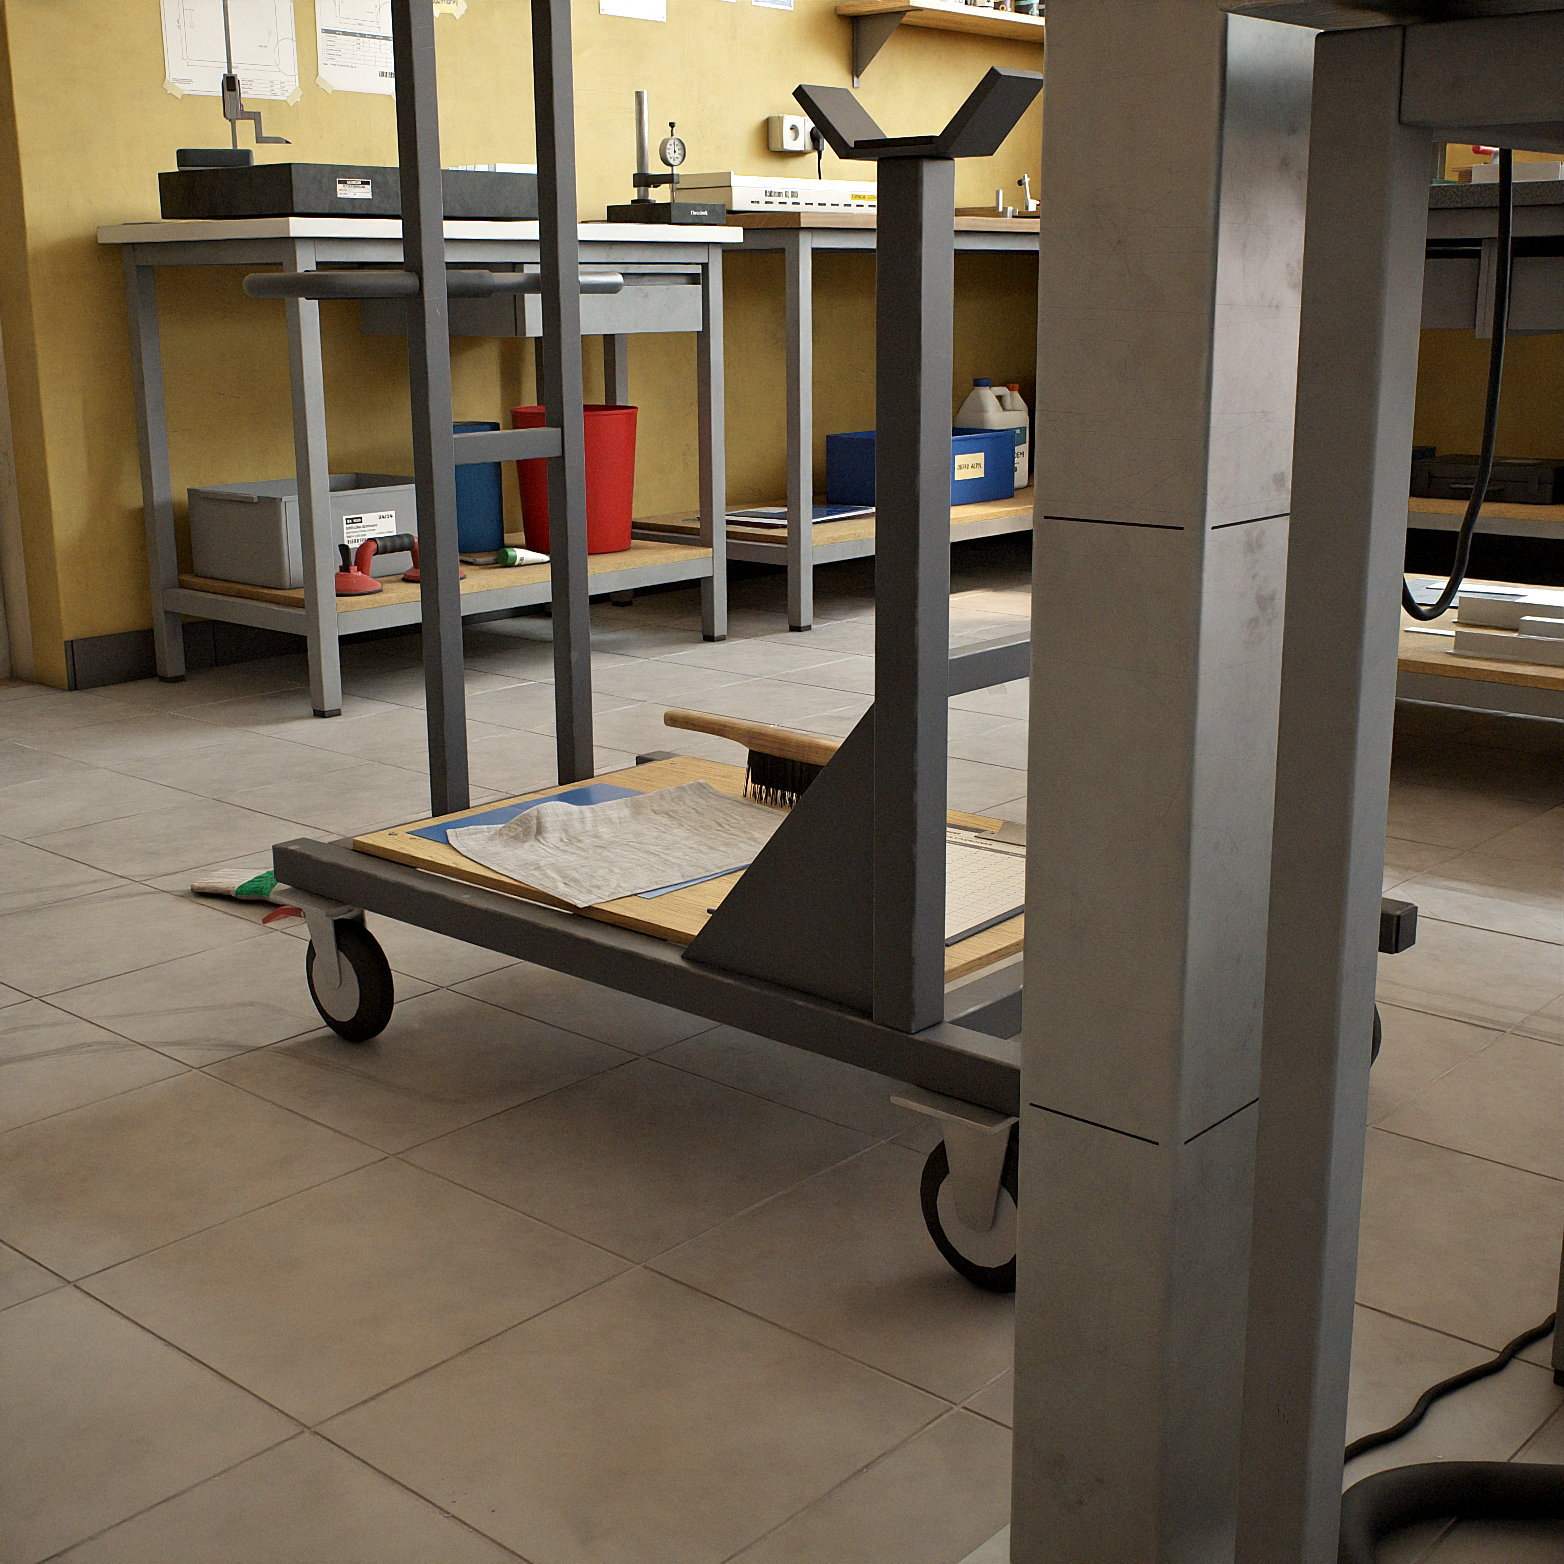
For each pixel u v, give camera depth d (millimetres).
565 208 2102
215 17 3829
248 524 3719
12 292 3685
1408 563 5360
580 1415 1353
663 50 4694
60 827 2846
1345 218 868
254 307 3990
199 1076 1942
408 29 1927
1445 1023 2051
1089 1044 1066
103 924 2410
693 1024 2067
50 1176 1726
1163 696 996
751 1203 1664
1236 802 1034
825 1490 1267
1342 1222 981
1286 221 980
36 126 3602
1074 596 1020
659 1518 1240
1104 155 963
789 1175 1715
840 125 1393
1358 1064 966
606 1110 1854
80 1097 1894
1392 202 856
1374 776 930
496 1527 1232
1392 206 856
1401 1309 1483
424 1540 1220
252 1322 1479
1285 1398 1001
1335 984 940
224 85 3508
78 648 3811
